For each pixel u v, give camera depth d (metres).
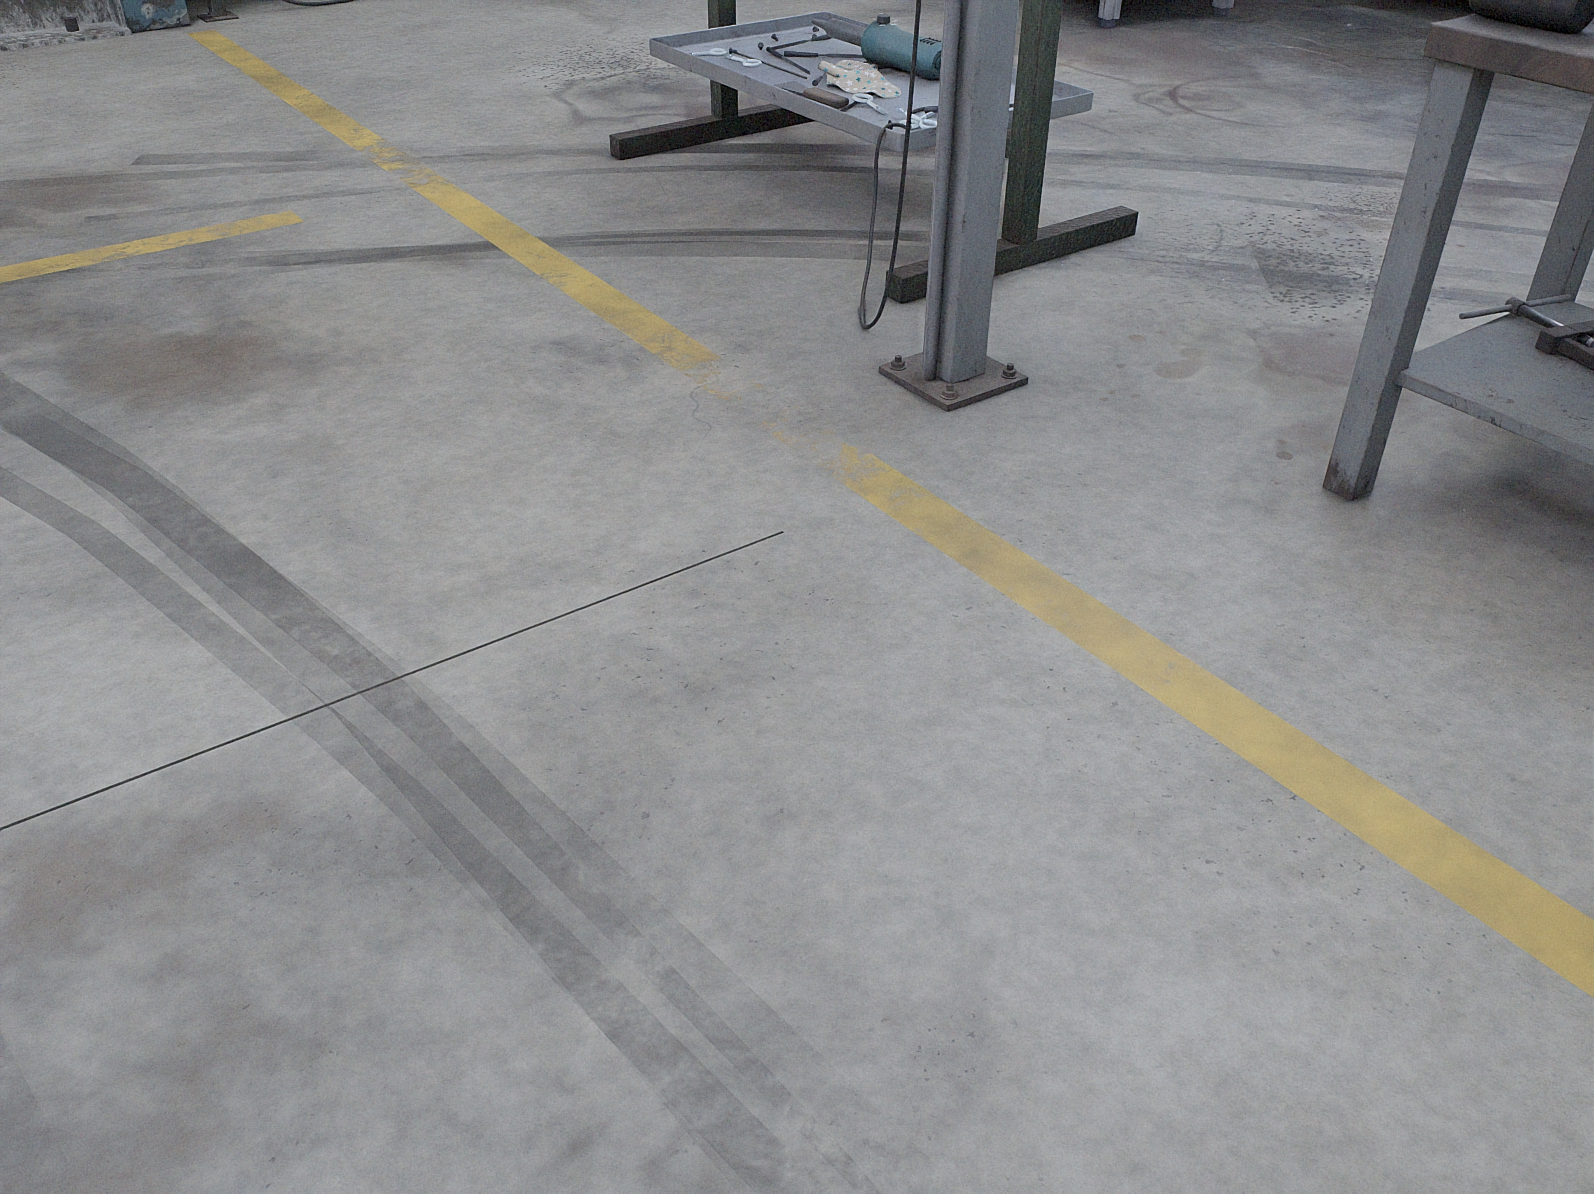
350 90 2.914
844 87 2.182
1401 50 3.236
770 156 2.533
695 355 1.806
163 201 2.315
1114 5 3.401
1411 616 1.317
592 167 2.476
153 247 2.133
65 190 2.362
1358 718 1.189
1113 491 1.514
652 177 2.429
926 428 1.637
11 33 3.302
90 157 2.518
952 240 1.614
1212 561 1.396
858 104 2.122
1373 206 2.308
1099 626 1.301
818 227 2.216
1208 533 1.441
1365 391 1.434
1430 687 1.225
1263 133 2.664
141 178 2.417
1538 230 2.212
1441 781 1.123
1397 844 1.062
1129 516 1.469
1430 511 1.479
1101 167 2.482
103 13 3.396
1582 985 0.949
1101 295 1.981
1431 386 1.390
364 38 3.314
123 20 3.347
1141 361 1.795
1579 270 1.557
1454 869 1.040
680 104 2.828
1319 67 3.098
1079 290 1.997
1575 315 1.540
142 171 2.450
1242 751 1.152
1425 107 1.275
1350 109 2.808
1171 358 1.803
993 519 1.464
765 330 1.875
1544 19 1.197
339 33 3.358
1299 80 3.001
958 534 1.438
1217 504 1.491
